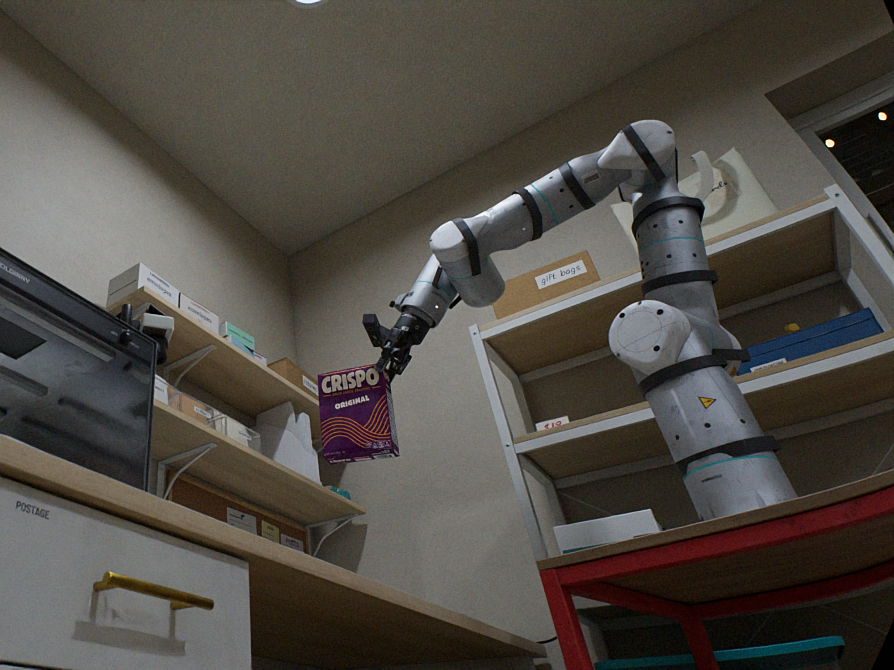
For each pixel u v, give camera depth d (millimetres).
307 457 1860
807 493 1309
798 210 1274
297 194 2552
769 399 1271
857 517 644
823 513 671
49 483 610
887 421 1259
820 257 1387
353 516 2005
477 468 1836
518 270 2026
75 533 622
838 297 1414
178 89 2168
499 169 2255
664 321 1020
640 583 967
